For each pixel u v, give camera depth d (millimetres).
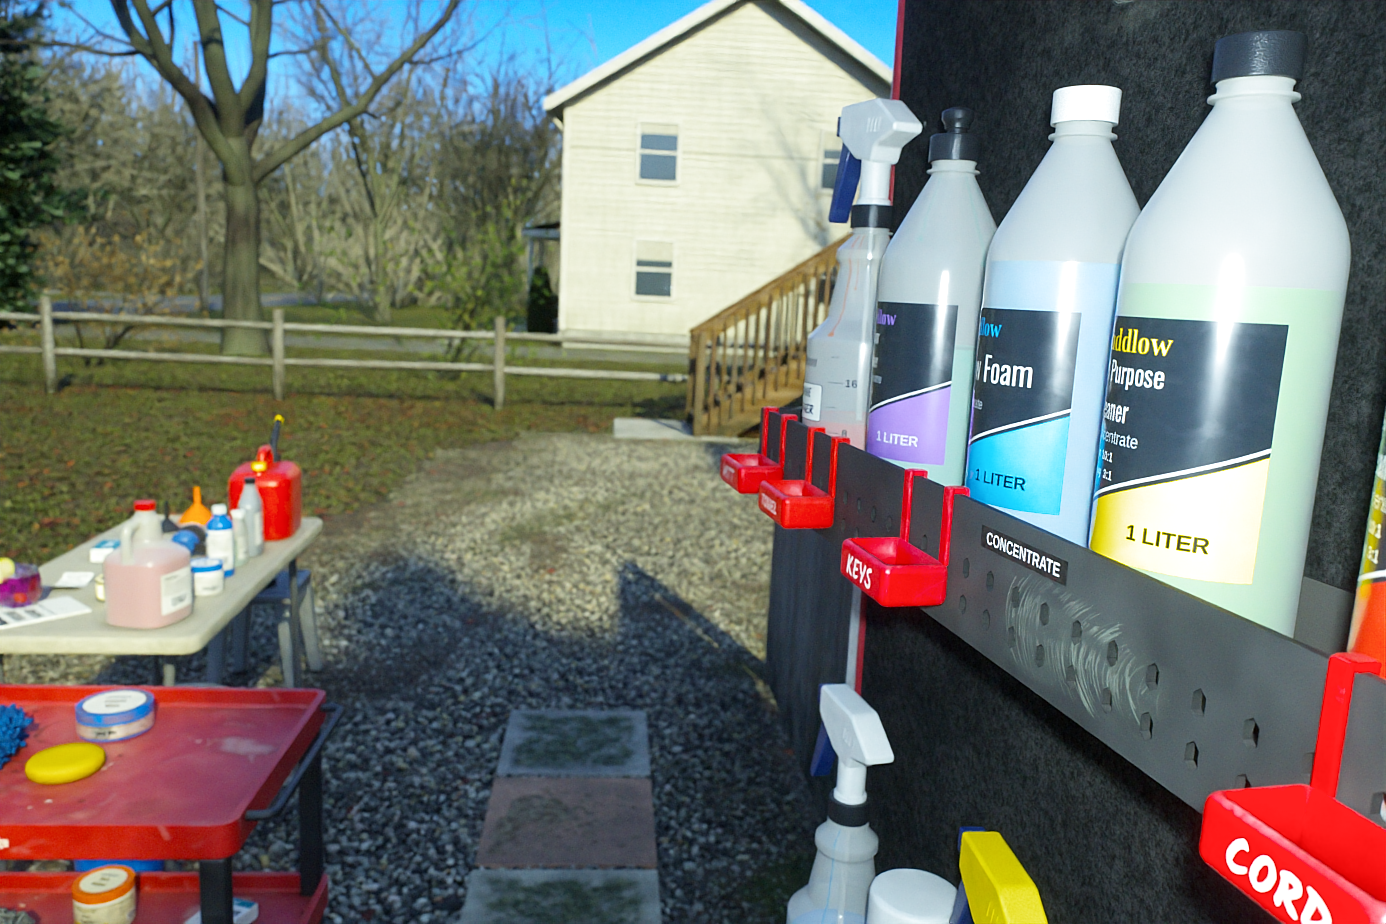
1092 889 604
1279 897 280
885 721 901
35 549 5638
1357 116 430
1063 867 634
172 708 1752
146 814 1413
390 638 4525
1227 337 400
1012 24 702
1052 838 646
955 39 784
